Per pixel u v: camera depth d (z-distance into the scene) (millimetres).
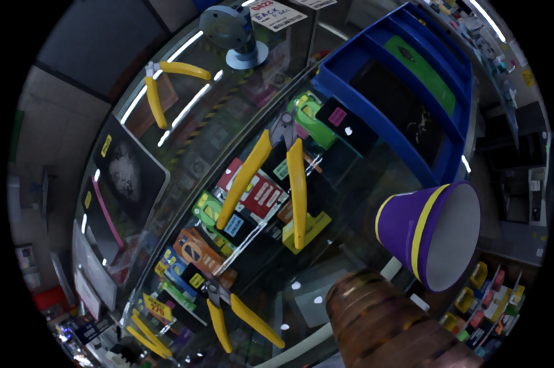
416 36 153
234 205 142
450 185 69
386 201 137
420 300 694
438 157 137
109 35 444
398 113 139
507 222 839
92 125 854
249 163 141
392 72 150
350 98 138
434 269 85
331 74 127
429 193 83
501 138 660
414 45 141
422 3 386
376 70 140
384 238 120
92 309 138
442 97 139
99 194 152
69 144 655
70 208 882
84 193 145
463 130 132
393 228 105
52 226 570
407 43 142
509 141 444
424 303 646
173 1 660
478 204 63
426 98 138
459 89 129
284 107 147
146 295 148
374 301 93
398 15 153
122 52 690
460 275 61
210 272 143
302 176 140
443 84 140
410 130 138
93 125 866
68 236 885
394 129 125
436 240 105
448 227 95
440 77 140
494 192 1058
